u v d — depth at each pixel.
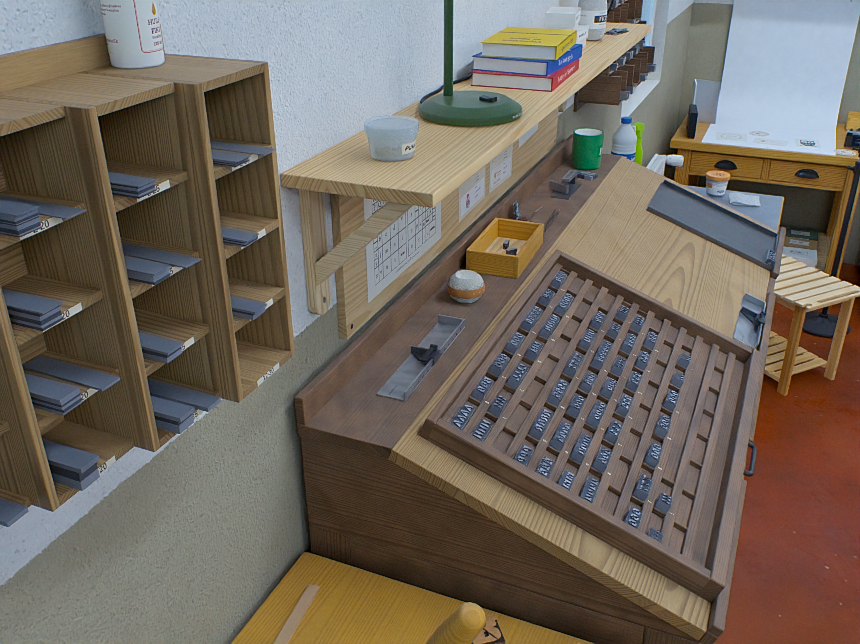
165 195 0.738
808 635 2.316
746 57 4.301
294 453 1.223
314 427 1.173
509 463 1.129
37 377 0.675
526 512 1.115
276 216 0.820
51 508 0.673
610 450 1.265
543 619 1.161
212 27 0.886
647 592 1.070
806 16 4.116
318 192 1.120
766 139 3.989
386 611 1.166
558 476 1.168
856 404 3.332
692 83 4.476
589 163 2.195
